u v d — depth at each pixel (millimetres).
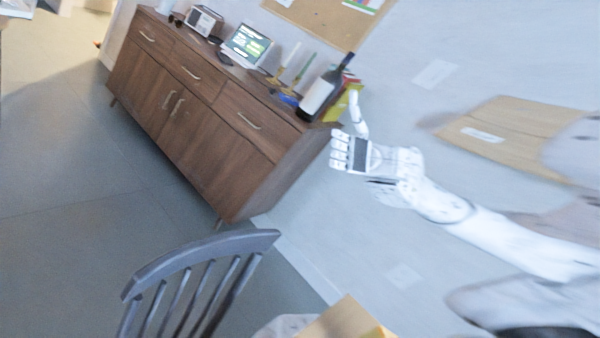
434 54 1505
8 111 2276
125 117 2751
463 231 819
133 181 2138
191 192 2255
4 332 1217
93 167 2113
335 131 673
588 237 825
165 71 2198
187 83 2057
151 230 1859
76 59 3331
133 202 1986
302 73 1815
